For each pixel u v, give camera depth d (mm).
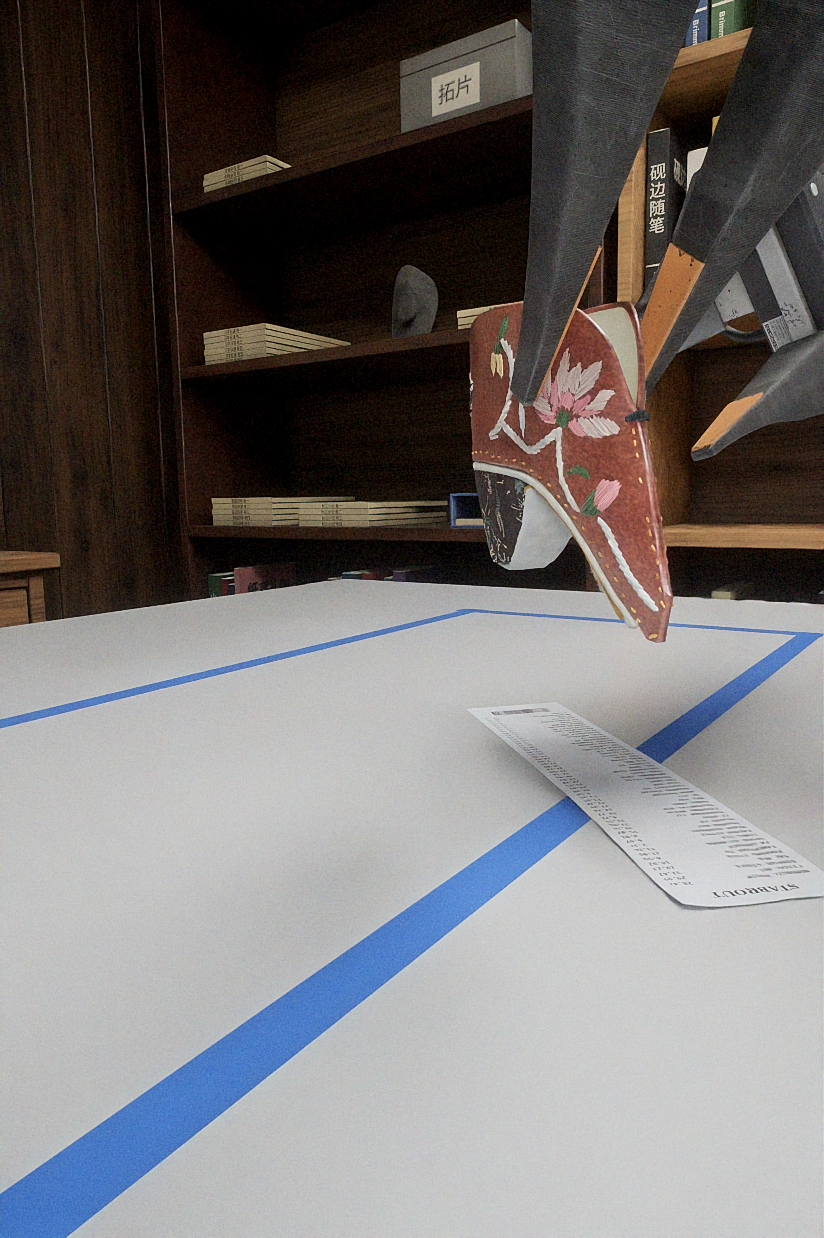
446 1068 194
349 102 1733
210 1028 210
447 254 1652
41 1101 185
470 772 400
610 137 193
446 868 298
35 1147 172
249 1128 176
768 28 207
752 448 1386
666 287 243
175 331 1658
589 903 271
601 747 435
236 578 1699
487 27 1549
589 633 791
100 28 1700
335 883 288
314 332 1856
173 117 1617
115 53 1732
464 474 1691
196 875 295
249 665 664
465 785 383
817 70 200
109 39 1719
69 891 285
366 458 1820
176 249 1642
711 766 404
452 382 1680
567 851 310
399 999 221
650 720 487
